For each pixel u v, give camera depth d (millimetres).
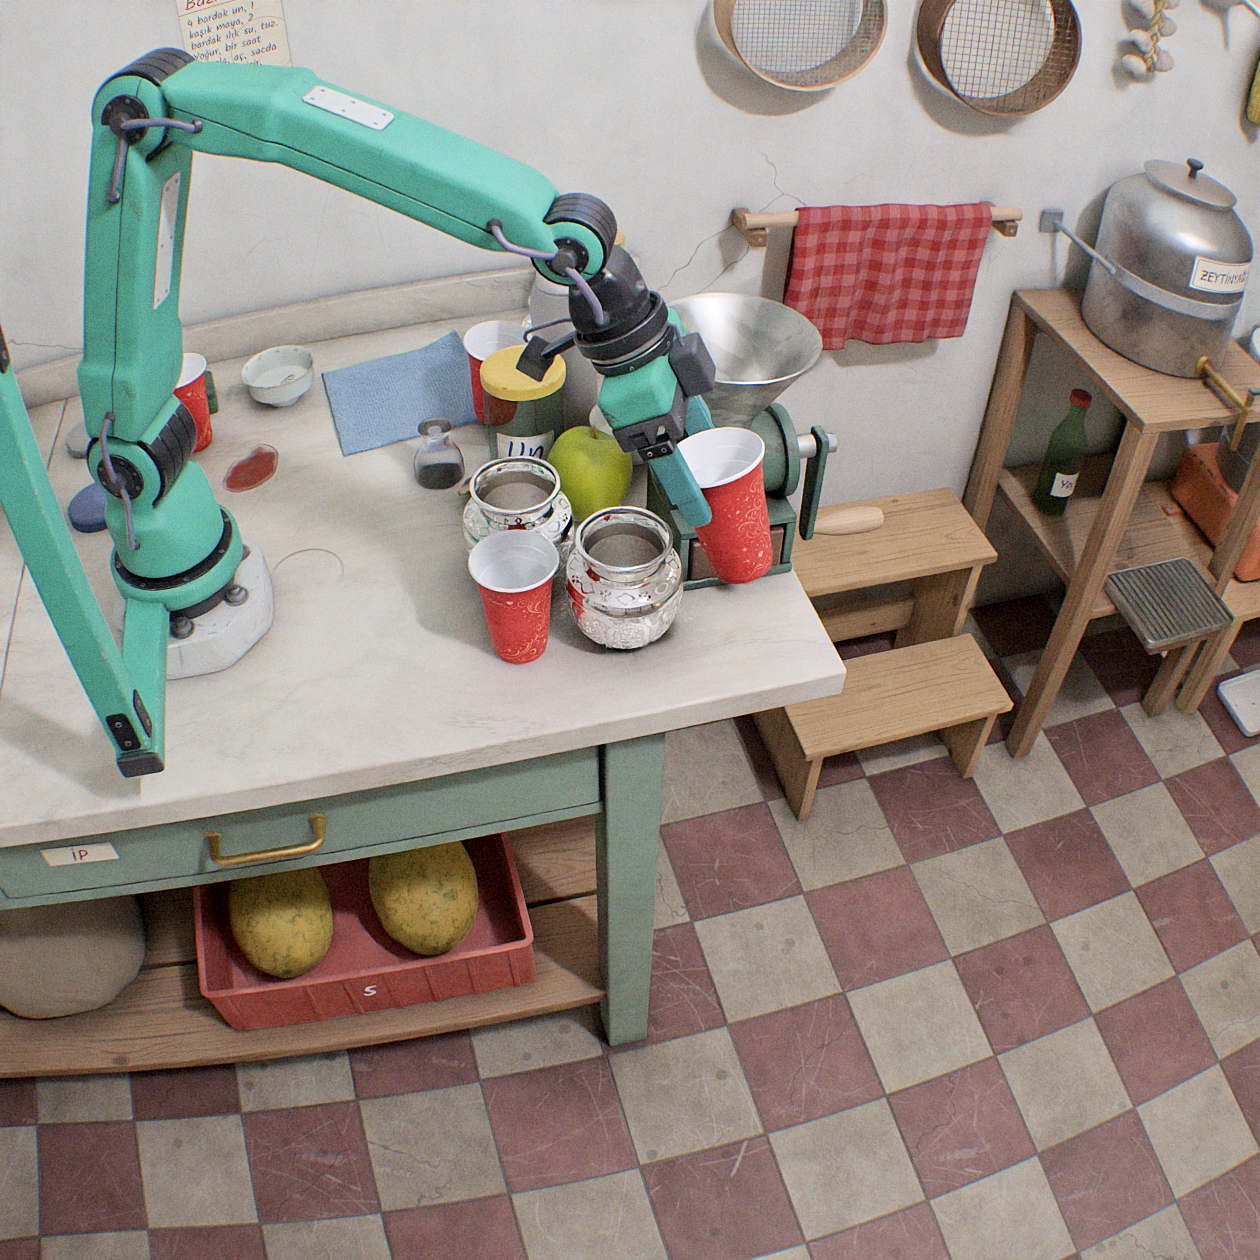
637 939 1326
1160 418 1422
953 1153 1437
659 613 962
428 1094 1511
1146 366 1516
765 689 989
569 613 1050
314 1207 1354
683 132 1350
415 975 1356
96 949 1304
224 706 957
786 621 1047
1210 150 1540
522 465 1039
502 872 1578
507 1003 1432
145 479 848
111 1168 1347
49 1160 1336
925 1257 1311
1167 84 1426
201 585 934
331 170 642
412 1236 1336
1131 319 1487
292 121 616
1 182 1087
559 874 1585
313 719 950
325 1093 1497
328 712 957
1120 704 2081
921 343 1720
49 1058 1290
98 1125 1398
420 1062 1549
